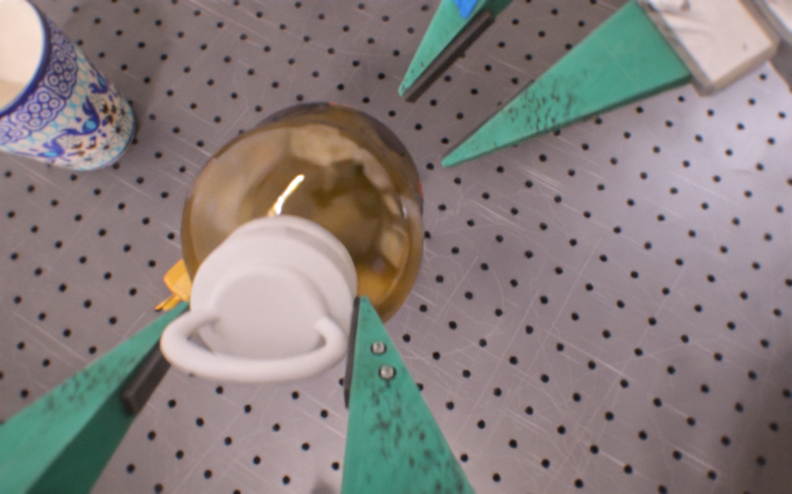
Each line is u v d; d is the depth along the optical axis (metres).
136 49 0.340
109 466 0.276
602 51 0.083
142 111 0.328
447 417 0.276
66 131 0.261
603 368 0.279
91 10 0.349
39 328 0.296
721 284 0.288
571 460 0.269
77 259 0.306
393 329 0.289
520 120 0.097
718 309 0.285
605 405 0.275
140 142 0.323
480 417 0.275
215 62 0.335
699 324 0.283
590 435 0.271
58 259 0.306
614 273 0.292
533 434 0.272
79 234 0.309
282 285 0.091
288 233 0.095
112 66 0.337
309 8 0.343
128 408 0.077
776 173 0.303
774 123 0.311
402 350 0.286
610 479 0.266
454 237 0.300
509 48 0.330
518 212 0.303
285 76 0.331
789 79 0.075
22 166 0.322
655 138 0.311
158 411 0.282
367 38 0.336
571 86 0.088
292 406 0.280
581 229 0.299
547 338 0.284
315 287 0.093
